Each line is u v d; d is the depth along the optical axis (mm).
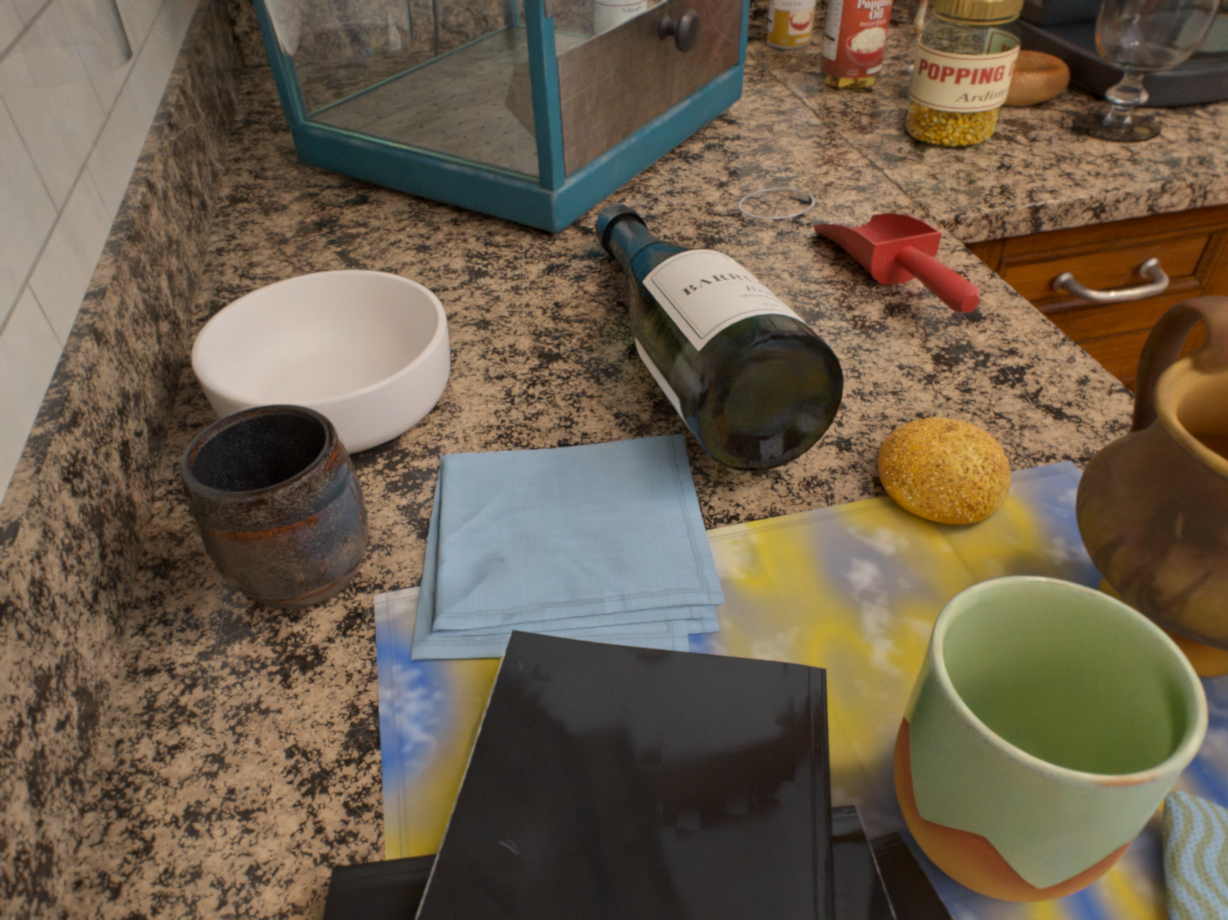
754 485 530
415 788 390
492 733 383
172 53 827
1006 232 803
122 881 365
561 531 499
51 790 364
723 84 926
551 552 487
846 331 650
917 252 664
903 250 674
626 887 329
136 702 429
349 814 383
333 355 628
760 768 366
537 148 713
